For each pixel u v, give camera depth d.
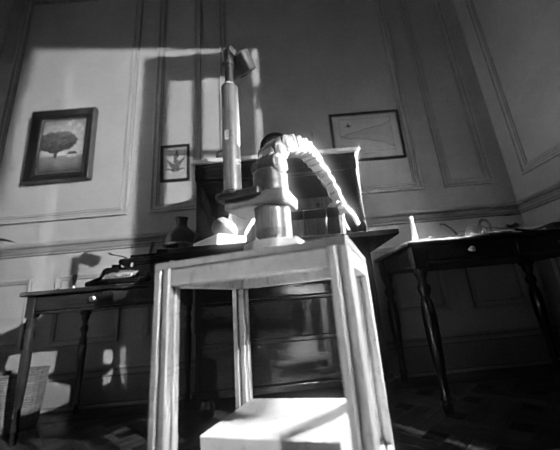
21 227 2.166
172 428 0.598
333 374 1.459
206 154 2.326
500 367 1.860
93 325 1.973
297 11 2.735
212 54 2.601
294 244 0.586
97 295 1.523
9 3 2.733
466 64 2.557
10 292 2.036
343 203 1.364
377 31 2.664
